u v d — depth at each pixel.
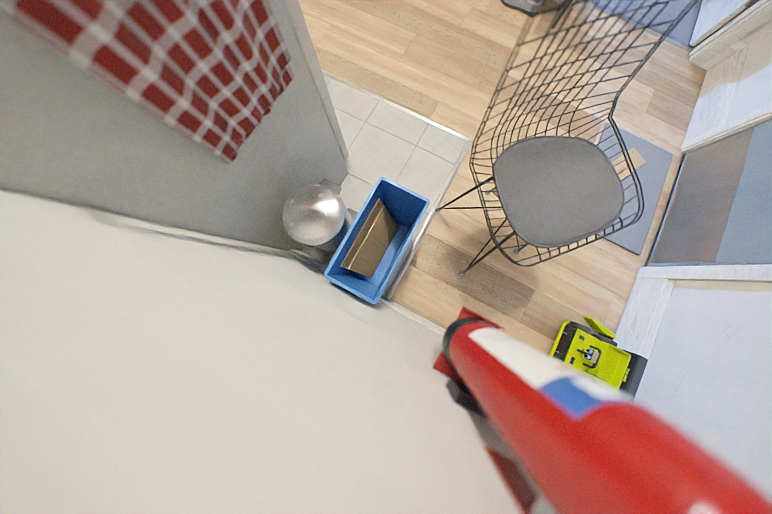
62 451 0.064
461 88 0.961
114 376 0.092
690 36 1.000
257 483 0.082
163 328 0.132
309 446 0.109
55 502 0.055
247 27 0.257
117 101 0.218
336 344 0.244
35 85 0.171
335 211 0.489
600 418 0.107
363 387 0.188
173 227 0.336
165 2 0.185
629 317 0.803
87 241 0.176
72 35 0.153
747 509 0.069
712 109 0.871
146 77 0.197
